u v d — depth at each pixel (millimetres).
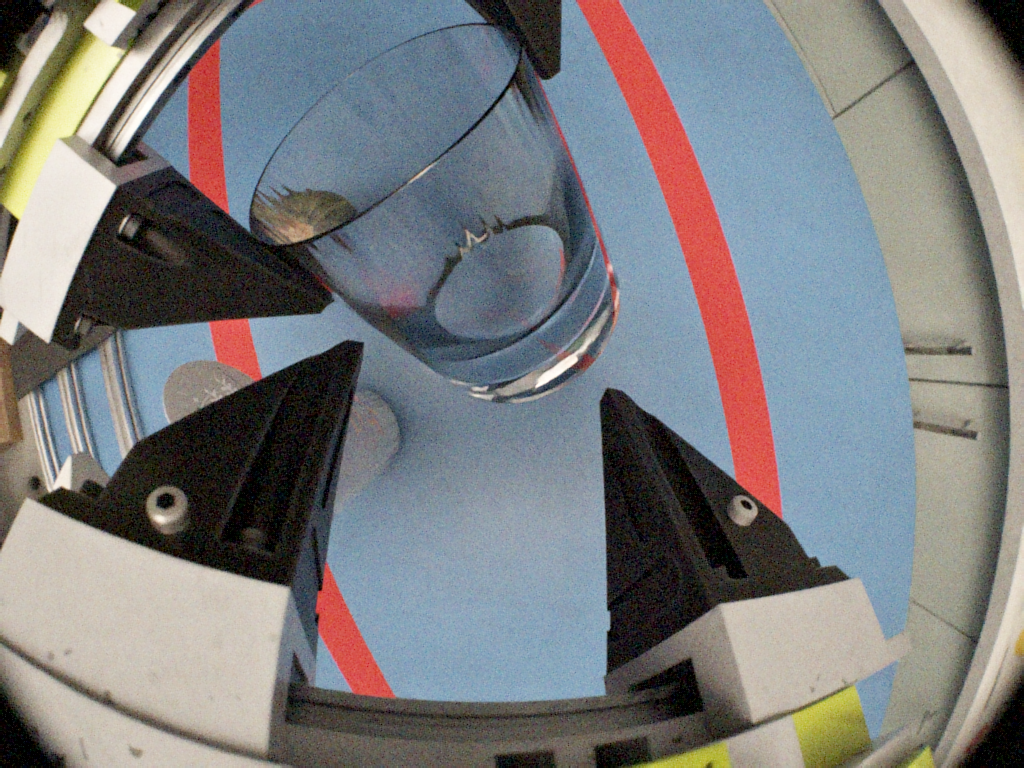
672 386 298
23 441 1123
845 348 296
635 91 289
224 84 288
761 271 294
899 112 294
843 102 372
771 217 293
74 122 51
